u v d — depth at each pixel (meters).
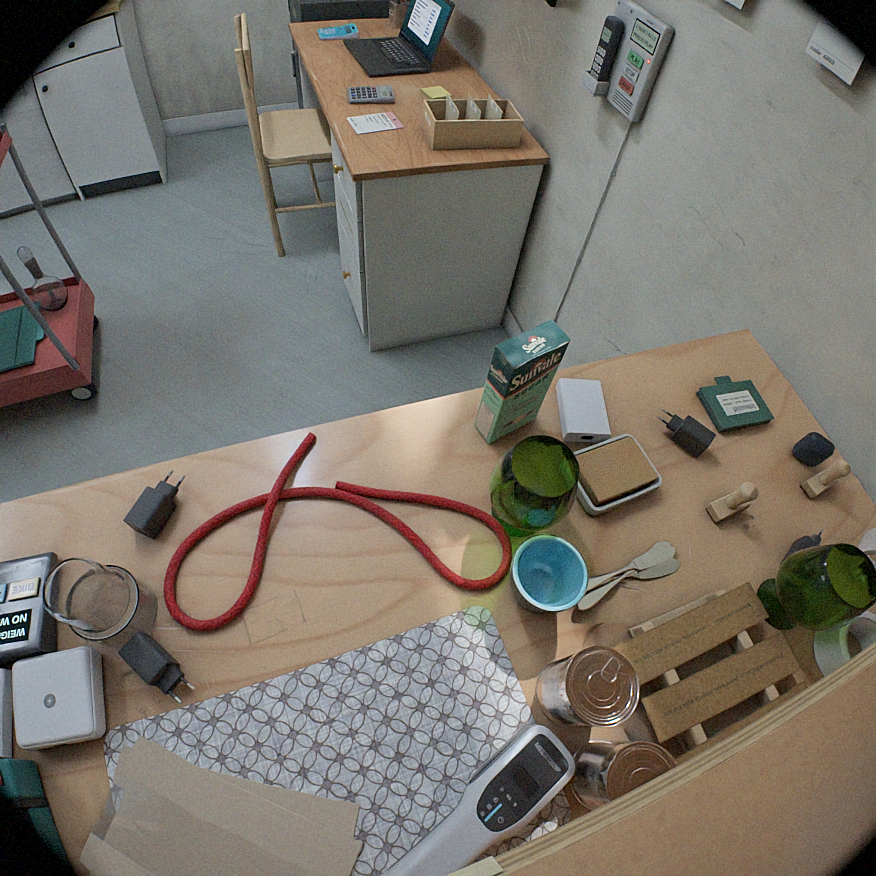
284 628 0.557
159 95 2.325
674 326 1.162
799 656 0.607
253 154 2.494
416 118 1.449
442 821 0.449
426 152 1.354
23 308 1.572
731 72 0.815
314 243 2.186
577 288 1.506
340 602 0.579
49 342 1.531
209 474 0.638
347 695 0.530
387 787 0.489
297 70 2.227
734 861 0.115
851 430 0.803
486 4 1.512
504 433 0.707
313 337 1.917
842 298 0.760
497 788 0.453
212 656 0.532
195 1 2.002
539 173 1.471
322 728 0.510
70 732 0.445
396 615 0.580
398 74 1.589
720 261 0.983
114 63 1.730
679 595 0.632
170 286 1.968
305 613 0.568
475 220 1.548
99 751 0.466
